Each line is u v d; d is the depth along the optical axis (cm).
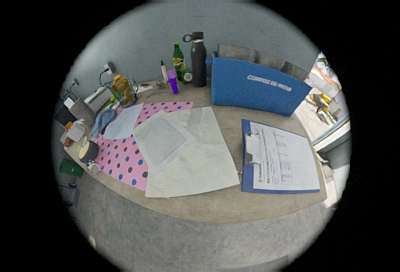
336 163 65.4
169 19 19.9
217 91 26.6
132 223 67.3
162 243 58.8
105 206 71.8
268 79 19.2
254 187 16.6
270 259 36.9
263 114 29.5
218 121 27.5
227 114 29.2
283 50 23.7
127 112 33.2
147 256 46.2
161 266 40.9
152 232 64.9
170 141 23.7
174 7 14.2
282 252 37.7
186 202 16.2
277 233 55.0
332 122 163.8
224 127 26.2
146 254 47.6
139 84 52.7
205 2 12.4
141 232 62.9
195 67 31.1
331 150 82.1
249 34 23.5
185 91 38.6
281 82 18.5
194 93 37.2
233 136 24.4
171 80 31.5
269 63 16.6
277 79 18.2
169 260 47.1
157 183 18.0
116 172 19.0
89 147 18.4
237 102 29.3
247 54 16.7
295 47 18.5
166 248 55.7
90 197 72.8
